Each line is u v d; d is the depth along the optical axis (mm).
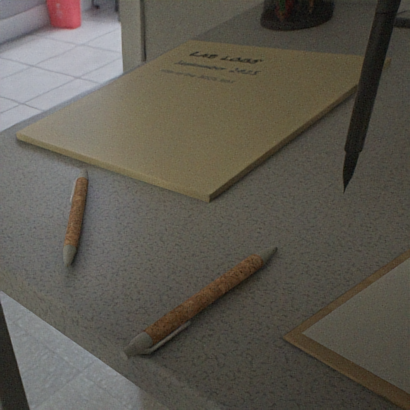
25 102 3129
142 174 474
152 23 1002
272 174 458
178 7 948
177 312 330
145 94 605
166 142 511
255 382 297
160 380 316
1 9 3969
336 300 332
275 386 293
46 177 508
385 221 389
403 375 286
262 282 357
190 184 448
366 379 287
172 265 383
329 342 307
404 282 336
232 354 313
